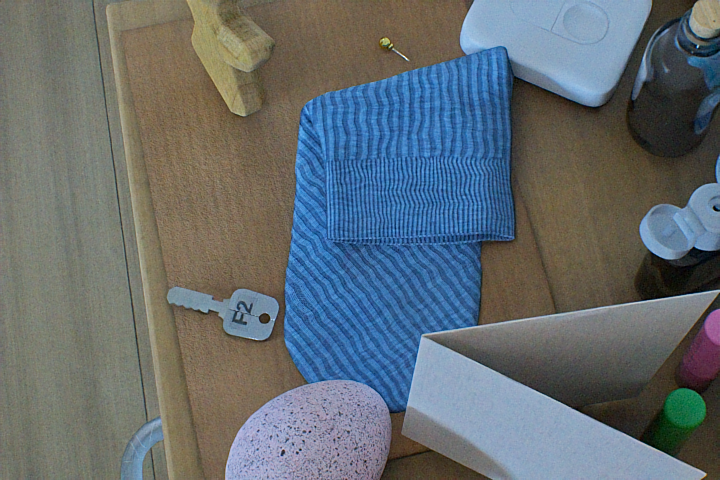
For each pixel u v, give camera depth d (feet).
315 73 2.400
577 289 2.265
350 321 2.220
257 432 1.990
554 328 1.755
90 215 5.190
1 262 5.123
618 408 2.192
